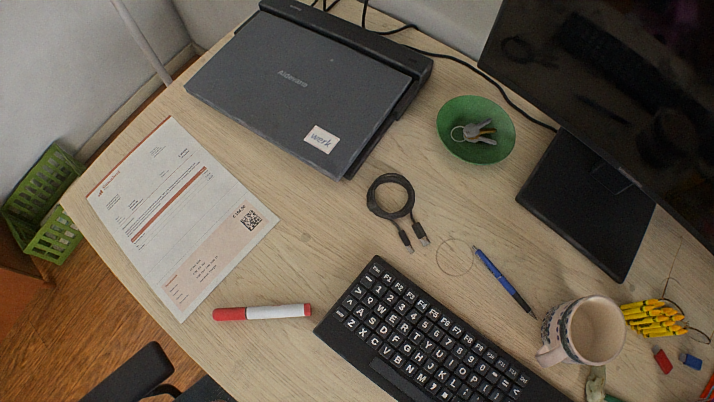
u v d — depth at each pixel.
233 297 0.492
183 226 0.529
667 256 0.506
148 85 1.491
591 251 0.497
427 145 0.581
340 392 0.445
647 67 0.317
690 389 0.421
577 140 0.566
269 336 0.472
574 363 0.413
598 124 0.420
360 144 0.541
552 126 0.597
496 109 0.577
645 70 0.321
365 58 0.604
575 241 0.503
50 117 1.156
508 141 0.556
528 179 0.540
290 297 0.493
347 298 0.473
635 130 0.383
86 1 1.028
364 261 0.512
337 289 0.497
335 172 0.523
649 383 0.432
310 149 0.538
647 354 0.449
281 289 0.497
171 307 0.483
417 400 0.423
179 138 0.588
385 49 0.599
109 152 0.582
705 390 0.414
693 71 0.279
